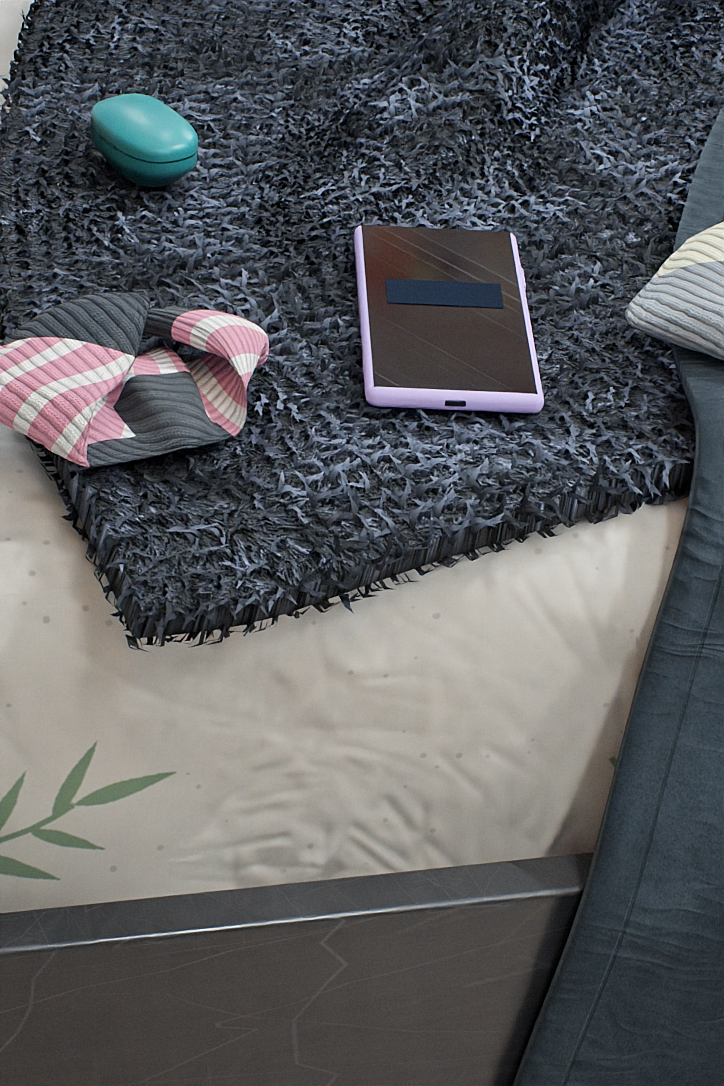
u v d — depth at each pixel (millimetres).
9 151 1389
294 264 1317
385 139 1405
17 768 1165
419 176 1385
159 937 1170
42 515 1168
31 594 1142
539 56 1469
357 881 1206
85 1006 1179
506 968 1225
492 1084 1259
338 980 1205
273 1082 1227
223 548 1128
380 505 1153
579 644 1205
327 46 1516
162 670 1160
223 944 1180
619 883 1202
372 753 1205
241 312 1270
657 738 1197
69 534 1159
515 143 1435
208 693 1170
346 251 1331
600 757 1236
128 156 1350
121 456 1149
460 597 1183
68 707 1157
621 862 1200
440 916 1201
